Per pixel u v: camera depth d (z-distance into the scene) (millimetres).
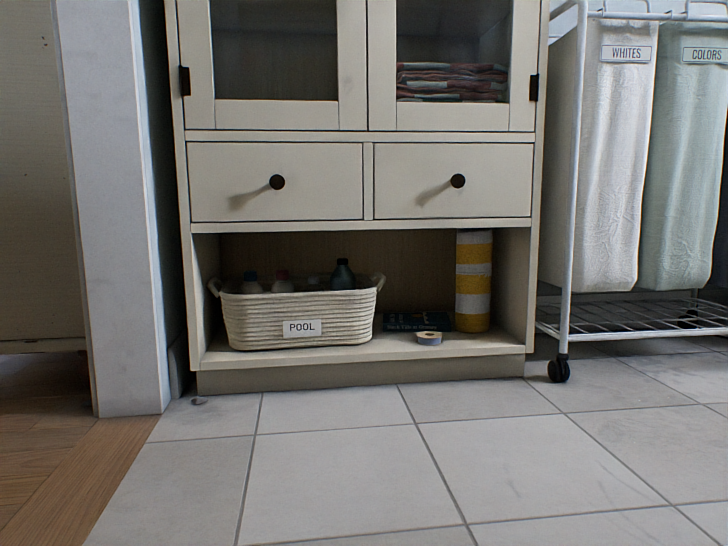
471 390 1151
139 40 973
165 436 949
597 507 728
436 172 1089
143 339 1014
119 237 977
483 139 1091
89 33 915
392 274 1491
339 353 1133
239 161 1031
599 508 726
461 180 1067
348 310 1161
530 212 1138
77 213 965
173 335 1154
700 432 949
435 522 697
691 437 930
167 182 1143
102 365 1011
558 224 1247
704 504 734
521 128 1098
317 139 1044
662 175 1171
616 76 1112
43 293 1108
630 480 795
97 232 970
